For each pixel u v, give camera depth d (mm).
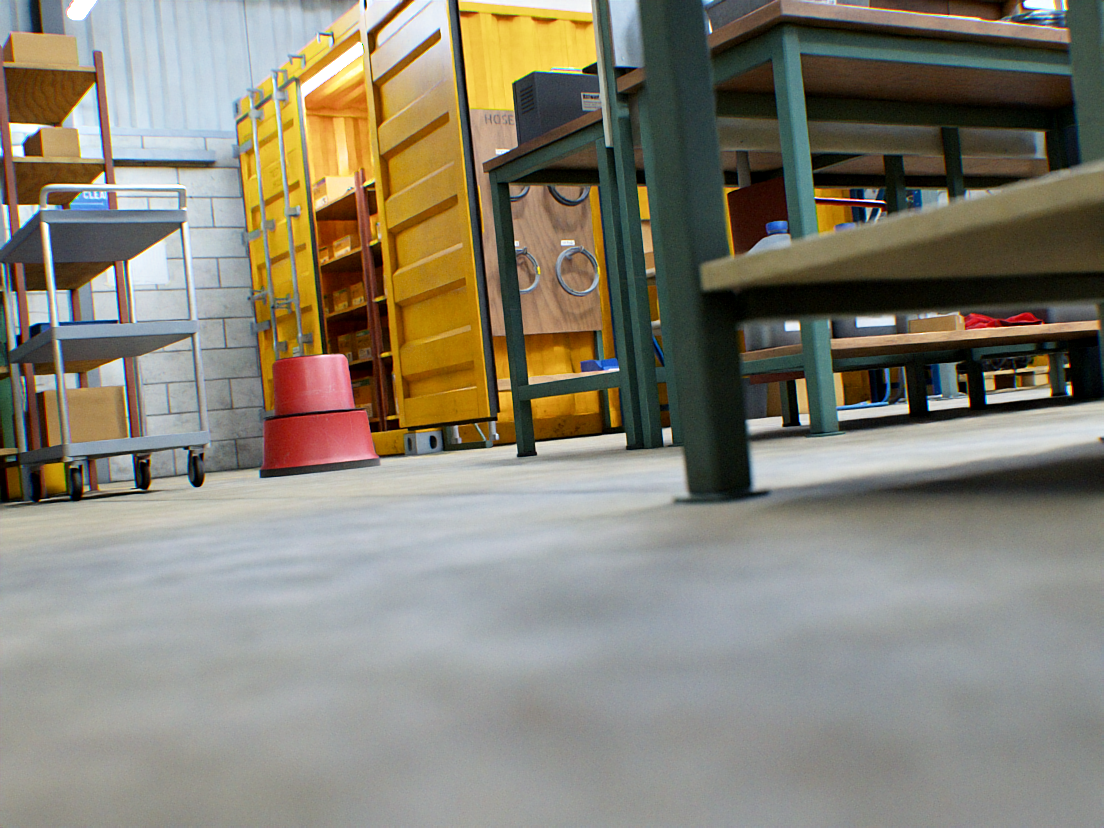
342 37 7726
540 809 270
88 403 5161
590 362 7649
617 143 3253
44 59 5169
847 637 427
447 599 635
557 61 7990
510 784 291
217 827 281
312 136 9678
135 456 4718
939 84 3472
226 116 9853
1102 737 281
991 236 925
